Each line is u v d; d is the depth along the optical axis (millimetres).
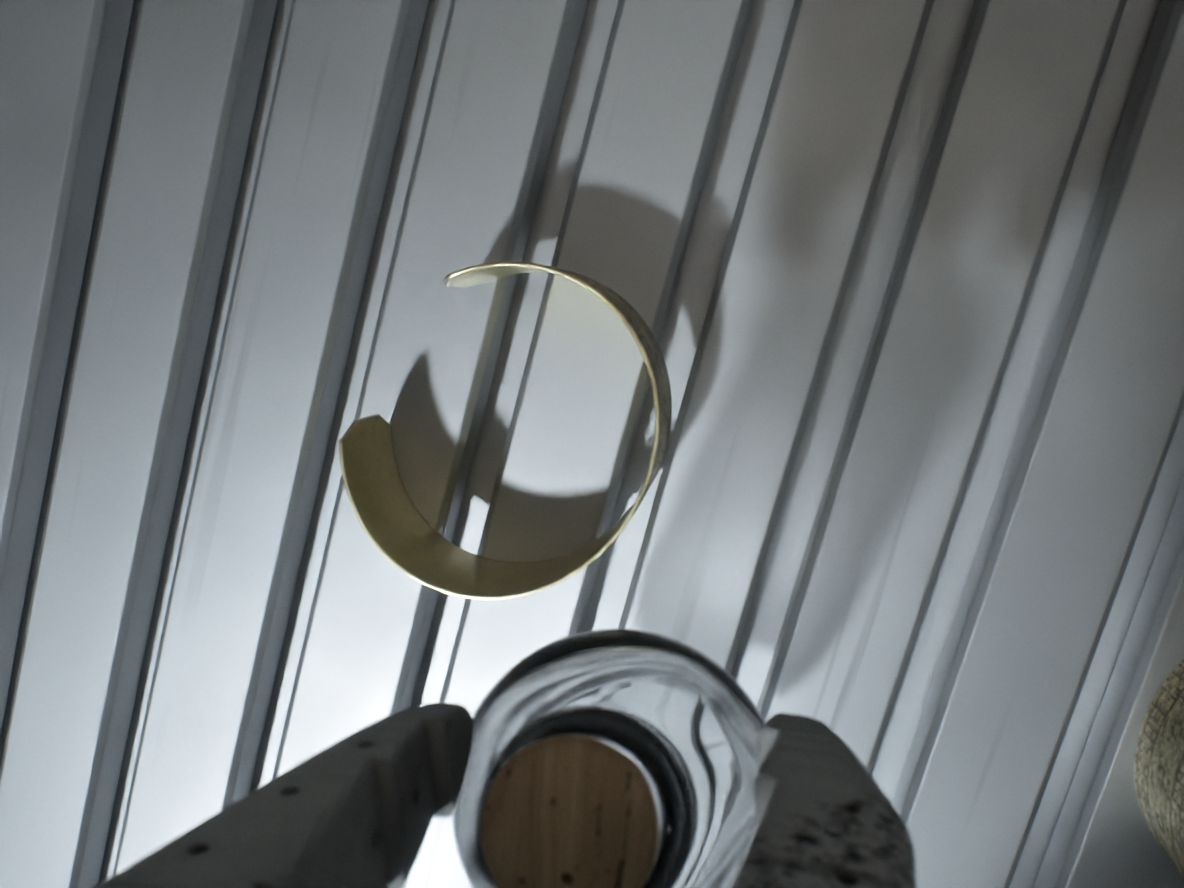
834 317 196
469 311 206
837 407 209
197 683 226
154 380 219
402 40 203
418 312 208
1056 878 203
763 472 201
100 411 222
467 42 200
